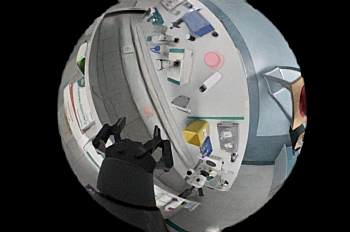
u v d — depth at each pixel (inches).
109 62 12.87
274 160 23.29
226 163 20.99
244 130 13.32
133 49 16.31
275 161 20.91
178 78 15.05
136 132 19.57
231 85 12.01
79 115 3.78
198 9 5.76
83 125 4.26
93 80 6.98
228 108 14.30
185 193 14.03
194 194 38.82
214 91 14.85
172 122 28.23
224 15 15.76
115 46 12.75
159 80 24.51
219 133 17.30
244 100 11.37
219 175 27.37
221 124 16.32
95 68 8.56
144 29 16.91
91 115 5.60
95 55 7.15
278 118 21.81
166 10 8.18
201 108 18.89
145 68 21.79
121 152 2.93
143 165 3.16
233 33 21.92
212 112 17.31
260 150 36.56
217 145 20.50
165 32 13.97
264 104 28.52
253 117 36.56
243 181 32.24
